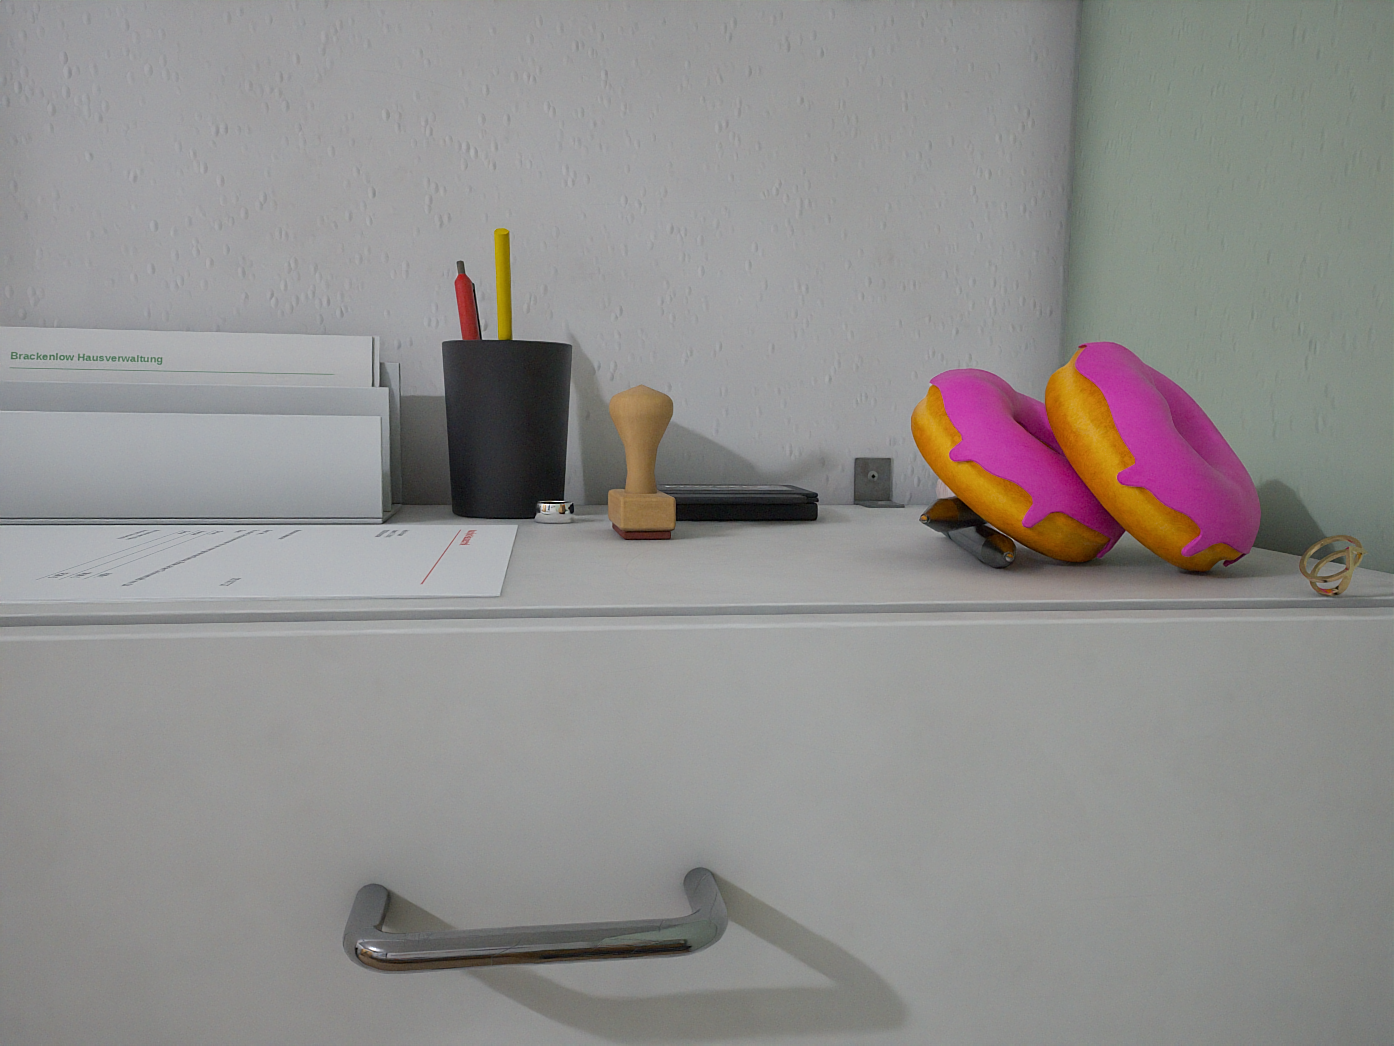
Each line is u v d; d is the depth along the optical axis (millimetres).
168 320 675
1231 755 366
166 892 323
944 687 350
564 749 335
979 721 353
